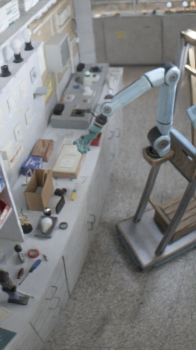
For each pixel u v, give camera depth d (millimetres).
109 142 2700
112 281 1823
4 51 1965
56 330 1439
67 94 2813
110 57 5302
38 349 1157
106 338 1260
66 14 2943
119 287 1744
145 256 1840
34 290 1184
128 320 1386
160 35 4869
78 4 3392
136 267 1897
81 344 1252
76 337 1335
